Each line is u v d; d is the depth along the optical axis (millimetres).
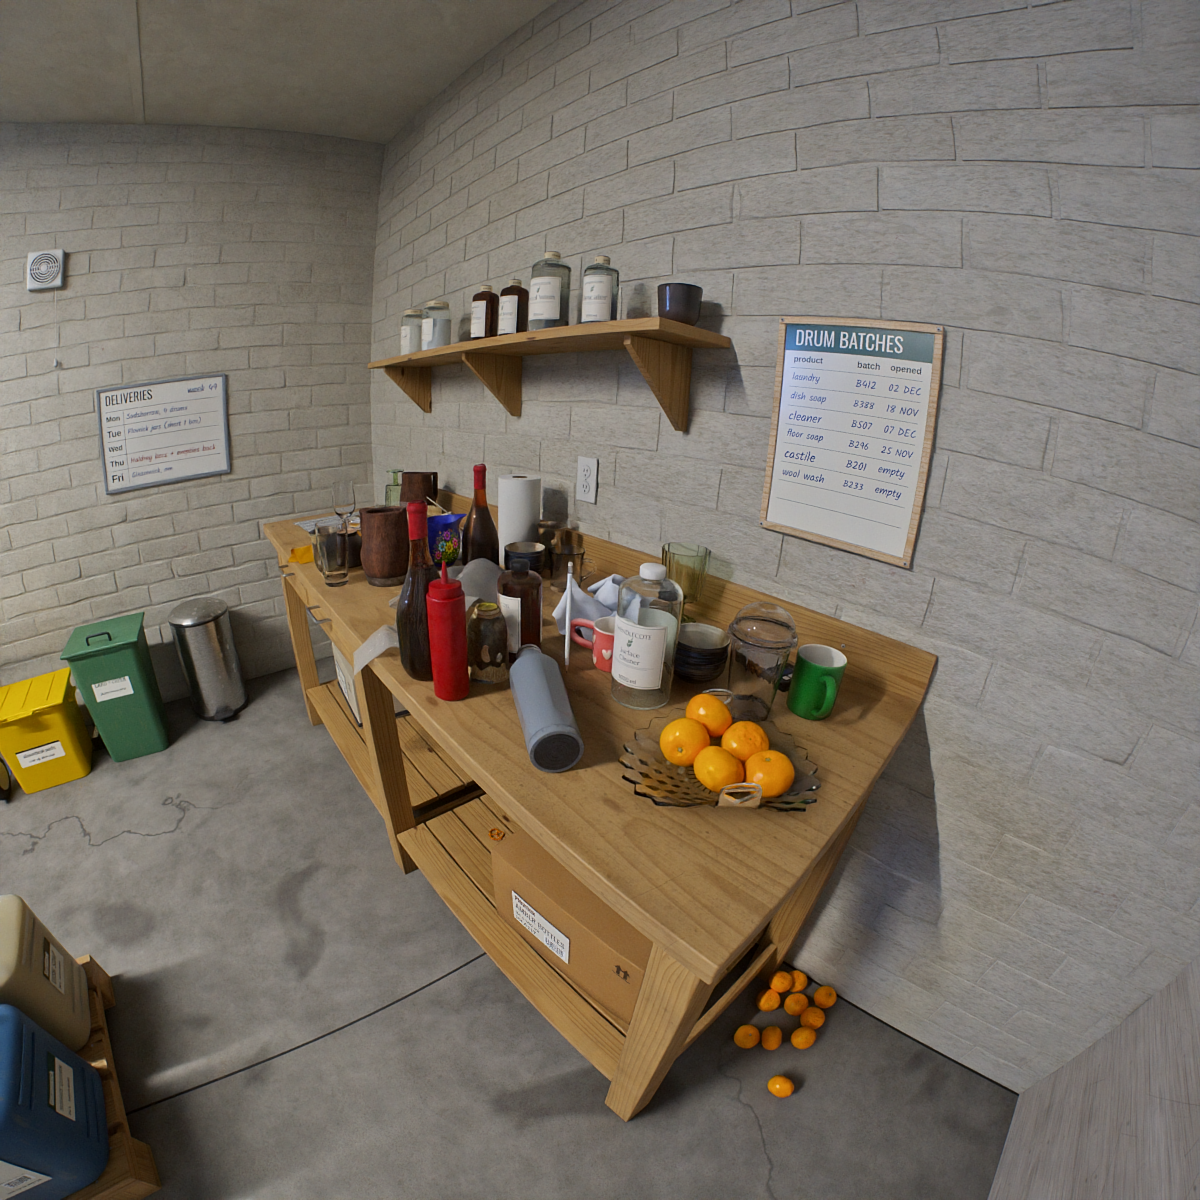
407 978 1037
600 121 962
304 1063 752
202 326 1639
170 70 833
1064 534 555
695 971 386
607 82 903
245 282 1693
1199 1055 250
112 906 956
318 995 934
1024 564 615
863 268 685
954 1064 721
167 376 1610
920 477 704
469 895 1131
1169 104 231
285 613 2334
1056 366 503
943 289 597
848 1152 591
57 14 442
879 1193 488
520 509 1286
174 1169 422
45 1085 328
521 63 1081
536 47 1016
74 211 1034
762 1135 669
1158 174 283
